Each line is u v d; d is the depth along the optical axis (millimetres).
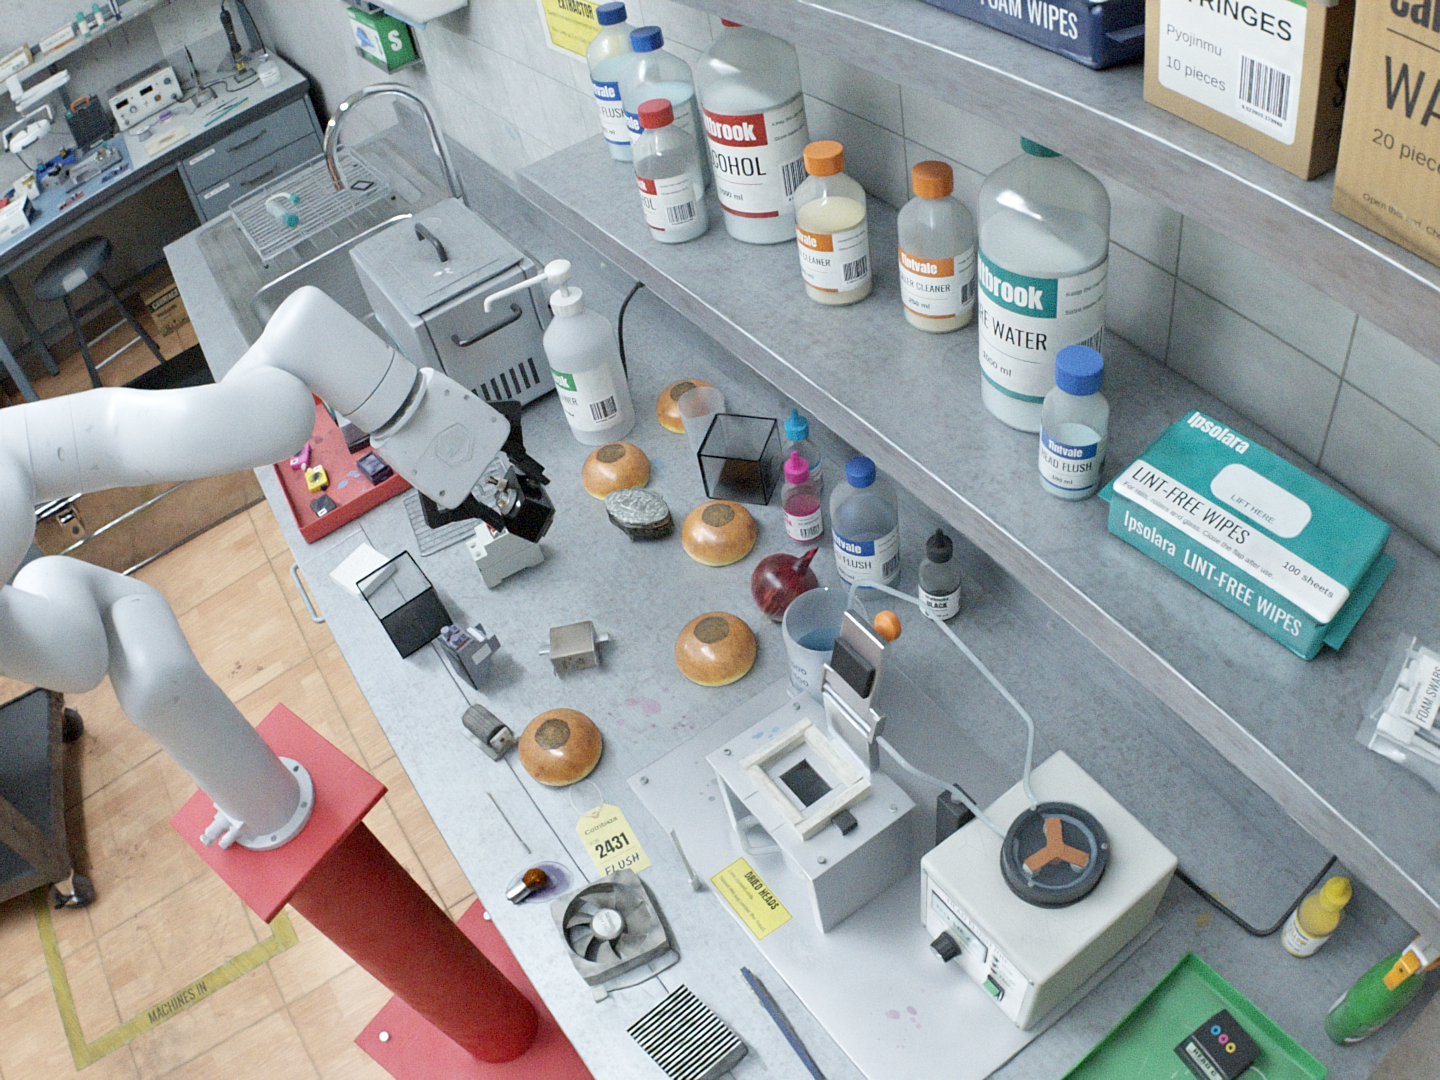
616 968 953
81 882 2006
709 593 1266
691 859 1032
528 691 1209
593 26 1285
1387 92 333
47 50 2856
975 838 850
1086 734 1062
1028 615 1152
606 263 1694
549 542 1360
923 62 544
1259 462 642
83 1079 1760
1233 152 431
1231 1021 780
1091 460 675
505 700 1205
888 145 936
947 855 845
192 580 2723
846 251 841
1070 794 861
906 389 803
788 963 944
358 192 2061
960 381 800
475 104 1866
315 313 858
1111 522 670
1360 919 854
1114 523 668
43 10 2895
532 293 1426
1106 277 671
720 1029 885
